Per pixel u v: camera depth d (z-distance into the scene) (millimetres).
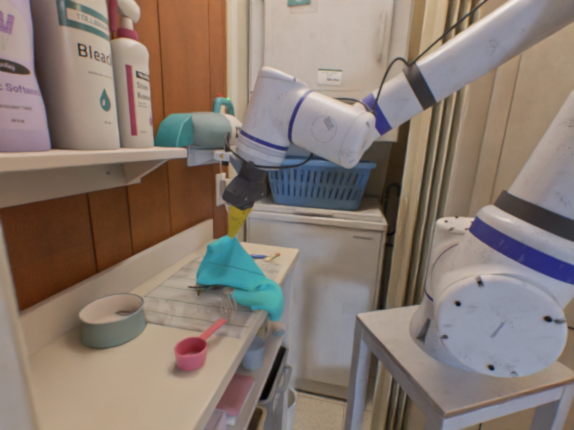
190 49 848
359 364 813
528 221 405
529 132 977
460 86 551
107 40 453
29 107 359
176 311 598
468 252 461
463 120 945
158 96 737
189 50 844
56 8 388
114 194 633
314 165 1226
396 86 570
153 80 714
